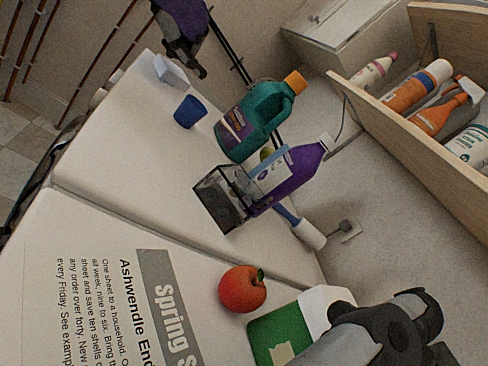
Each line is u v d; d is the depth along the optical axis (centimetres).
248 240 44.7
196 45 52.1
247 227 47.7
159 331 20.1
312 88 126.6
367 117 72.6
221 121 67.4
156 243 26.8
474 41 54.5
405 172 70.7
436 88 60.9
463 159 46.3
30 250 15.7
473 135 45.8
